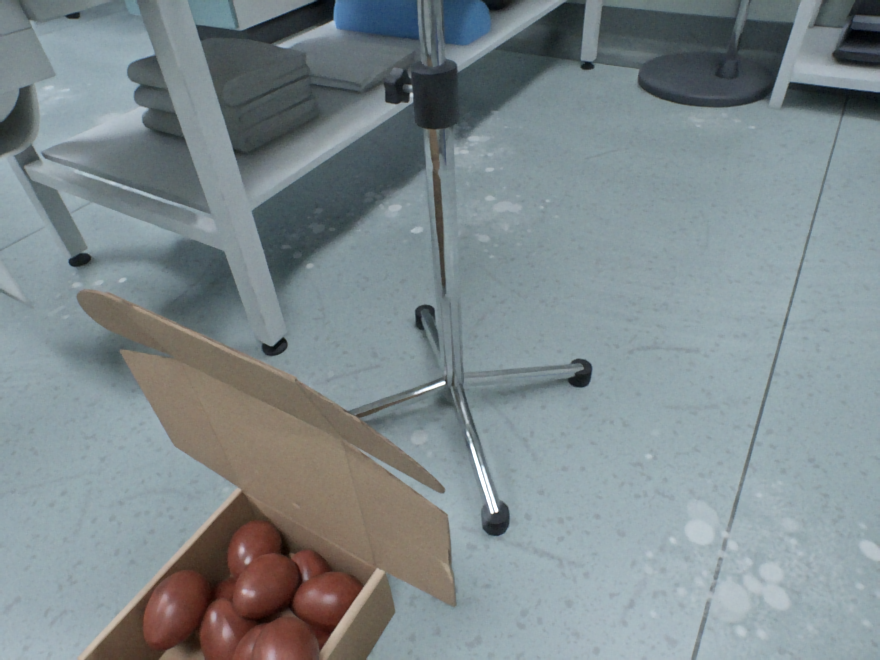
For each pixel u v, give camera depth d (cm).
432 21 54.7
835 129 153.5
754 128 156.5
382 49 135.1
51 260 128.3
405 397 86.7
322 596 61.4
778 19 187.3
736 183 136.4
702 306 105.9
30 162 111.6
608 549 73.7
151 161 105.5
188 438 68.2
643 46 207.8
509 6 165.8
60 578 74.8
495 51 212.0
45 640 69.4
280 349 102.6
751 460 82.0
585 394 92.4
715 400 90.1
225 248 89.4
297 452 54.7
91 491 84.1
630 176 141.3
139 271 123.4
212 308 113.1
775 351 96.9
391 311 109.6
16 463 88.5
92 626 70.2
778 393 90.4
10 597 73.4
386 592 64.3
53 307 116.0
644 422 87.8
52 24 271.5
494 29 151.0
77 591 73.4
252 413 54.7
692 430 86.2
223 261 124.4
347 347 103.1
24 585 74.4
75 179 105.3
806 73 156.2
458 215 132.5
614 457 83.6
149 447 89.3
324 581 62.6
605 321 104.4
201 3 216.5
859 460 81.0
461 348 82.5
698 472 81.0
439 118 59.6
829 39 173.8
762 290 108.2
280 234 130.8
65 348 106.9
